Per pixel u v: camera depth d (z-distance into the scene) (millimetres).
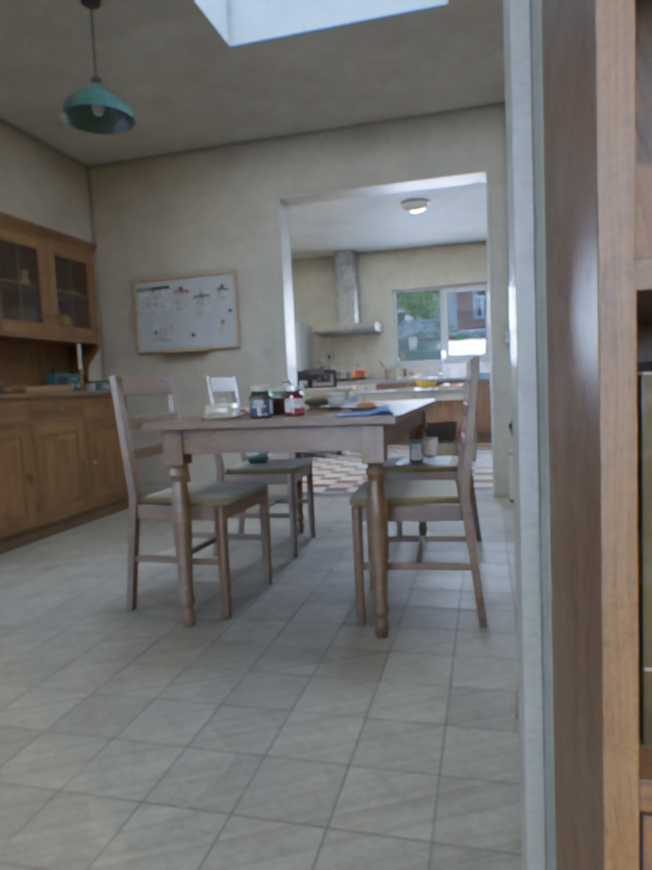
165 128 4417
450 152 4370
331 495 4880
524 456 666
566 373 491
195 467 5077
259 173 4726
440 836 1172
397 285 8812
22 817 1278
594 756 399
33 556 3403
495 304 4385
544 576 676
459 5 3125
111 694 1790
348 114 4325
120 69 3591
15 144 4294
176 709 1687
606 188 342
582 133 386
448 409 8216
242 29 3364
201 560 2363
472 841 1155
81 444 4158
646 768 376
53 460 3888
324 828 1207
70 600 2635
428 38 3413
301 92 3971
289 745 1493
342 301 8726
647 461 382
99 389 4470
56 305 4241
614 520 356
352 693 1731
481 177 4421
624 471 352
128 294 5089
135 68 3588
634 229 340
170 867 1125
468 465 2103
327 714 1628
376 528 2051
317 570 2905
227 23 3363
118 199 5036
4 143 4195
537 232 647
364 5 3195
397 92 4030
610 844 372
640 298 389
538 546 670
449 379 8140
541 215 645
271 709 1667
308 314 9172
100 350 5186
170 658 2013
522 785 774
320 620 2281
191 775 1393
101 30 3200
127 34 3246
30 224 3975
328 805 1273
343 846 1157
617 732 366
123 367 5160
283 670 1891
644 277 350
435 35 3386
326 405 2642
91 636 2228
